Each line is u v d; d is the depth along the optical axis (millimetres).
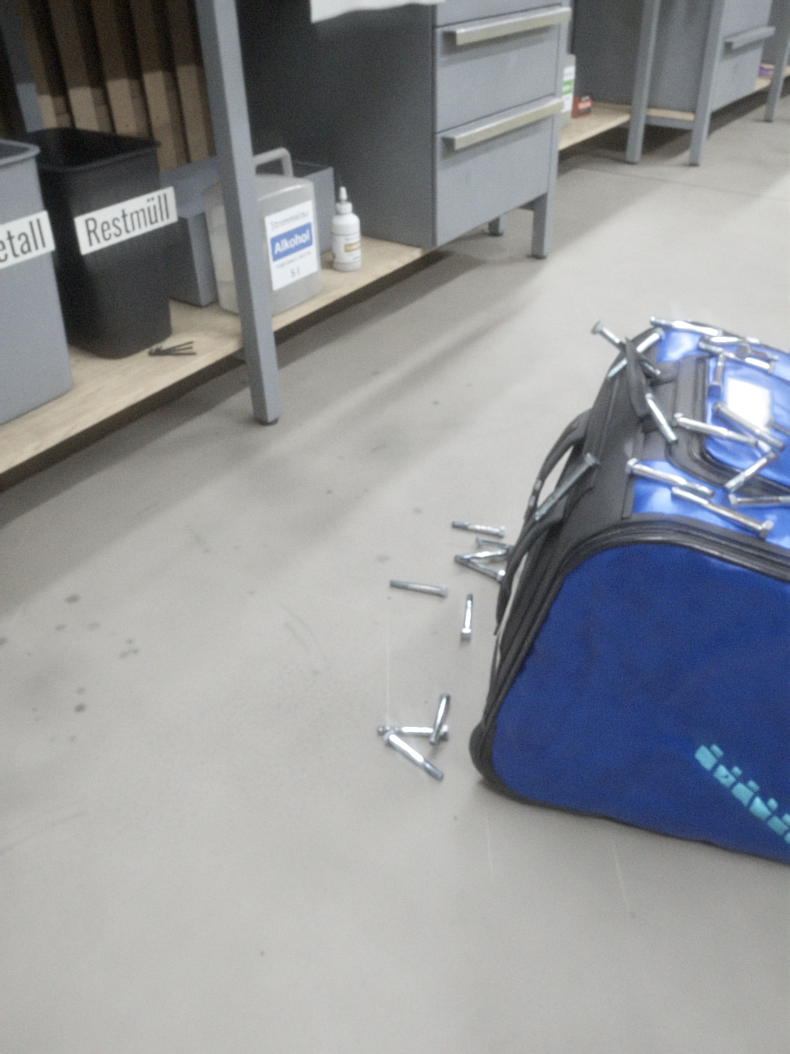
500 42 1709
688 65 2820
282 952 775
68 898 822
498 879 829
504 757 859
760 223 2430
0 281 1143
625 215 2509
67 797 917
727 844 829
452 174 1735
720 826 815
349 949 776
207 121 1946
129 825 887
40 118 1543
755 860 835
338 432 1528
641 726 775
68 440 1533
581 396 1613
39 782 933
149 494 1385
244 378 1710
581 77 3056
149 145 1310
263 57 1797
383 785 921
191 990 748
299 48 1731
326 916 802
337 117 1763
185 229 1485
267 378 1492
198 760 954
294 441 1507
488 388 1648
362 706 1012
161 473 1435
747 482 709
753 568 639
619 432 812
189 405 1625
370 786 921
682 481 688
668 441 747
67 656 1091
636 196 2666
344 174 1828
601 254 2241
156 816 896
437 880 830
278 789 920
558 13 1787
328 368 1736
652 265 2168
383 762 946
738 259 2193
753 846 817
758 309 1929
